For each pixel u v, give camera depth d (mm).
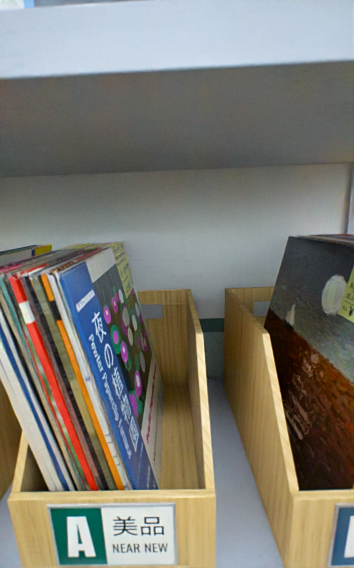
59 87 191
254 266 610
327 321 376
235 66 173
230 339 539
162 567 304
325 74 186
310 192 571
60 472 294
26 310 249
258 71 179
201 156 432
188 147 372
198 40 169
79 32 170
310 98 225
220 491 393
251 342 399
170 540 292
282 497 302
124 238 602
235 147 382
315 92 214
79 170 515
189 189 575
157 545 293
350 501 274
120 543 293
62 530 290
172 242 602
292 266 501
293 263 499
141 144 348
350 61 171
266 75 185
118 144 344
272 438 327
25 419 278
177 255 608
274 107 241
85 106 224
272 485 332
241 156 443
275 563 310
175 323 592
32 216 595
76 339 259
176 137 322
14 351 260
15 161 419
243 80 190
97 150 370
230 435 492
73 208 589
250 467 427
